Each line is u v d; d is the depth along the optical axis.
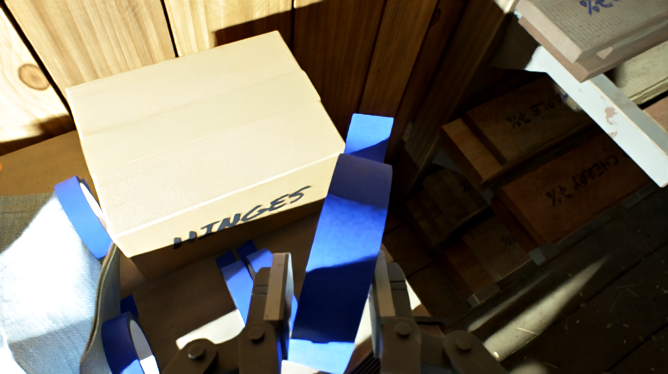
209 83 0.530
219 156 0.485
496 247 1.308
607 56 0.759
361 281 0.164
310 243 0.598
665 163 0.723
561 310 1.475
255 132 0.504
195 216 0.471
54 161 0.617
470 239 1.322
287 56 0.562
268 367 0.138
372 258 0.165
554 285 1.514
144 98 0.511
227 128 0.502
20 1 0.490
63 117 0.645
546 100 1.108
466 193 1.331
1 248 0.543
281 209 0.556
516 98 1.102
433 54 1.056
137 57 0.628
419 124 1.246
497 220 1.351
